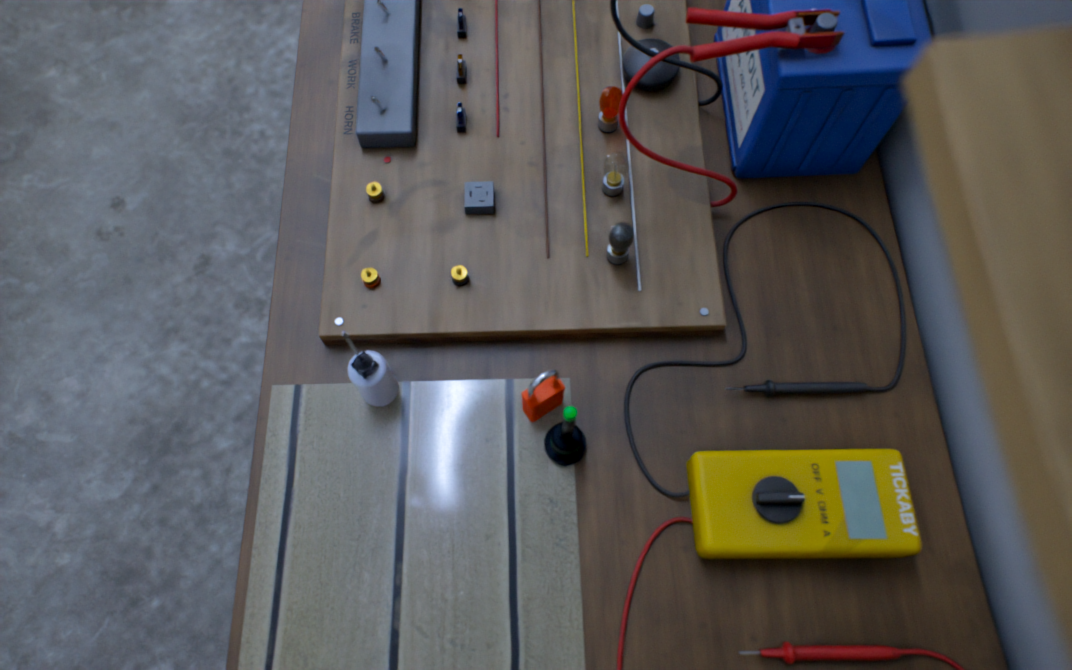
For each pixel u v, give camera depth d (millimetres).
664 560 645
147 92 1996
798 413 689
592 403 699
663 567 642
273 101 1972
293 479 681
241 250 1808
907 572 635
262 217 1841
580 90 805
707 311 702
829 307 727
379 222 753
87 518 1580
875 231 756
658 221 742
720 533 613
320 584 646
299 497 675
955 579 632
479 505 666
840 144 730
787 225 762
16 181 1903
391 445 690
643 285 717
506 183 765
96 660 1477
